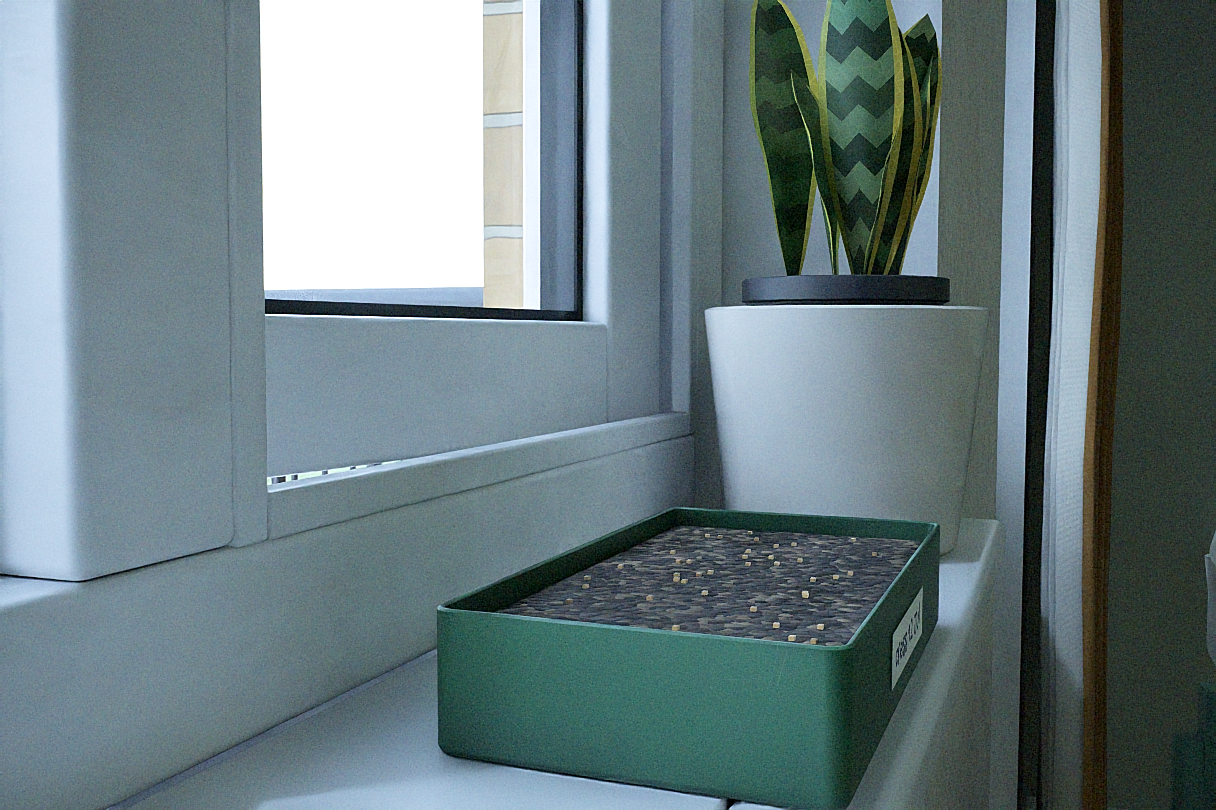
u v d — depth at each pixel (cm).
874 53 56.7
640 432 60.2
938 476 57.4
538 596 35.3
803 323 55.6
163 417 28.5
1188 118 228.6
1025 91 206.5
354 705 35.3
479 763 30.5
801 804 27.4
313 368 44.2
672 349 68.1
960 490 59.3
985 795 124.7
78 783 26.3
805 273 71.8
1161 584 234.8
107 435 26.9
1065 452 202.2
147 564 28.4
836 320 55.1
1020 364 209.3
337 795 28.4
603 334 62.4
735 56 72.7
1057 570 203.9
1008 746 213.5
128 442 27.5
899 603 34.4
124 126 27.1
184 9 28.9
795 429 56.7
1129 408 235.2
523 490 47.4
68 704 26.0
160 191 28.3
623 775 28.9
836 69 57.8
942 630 44.6
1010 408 210.3
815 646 27.0
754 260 73.0
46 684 25.4
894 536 45.8
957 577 54.4
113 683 27.2
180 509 29.2
